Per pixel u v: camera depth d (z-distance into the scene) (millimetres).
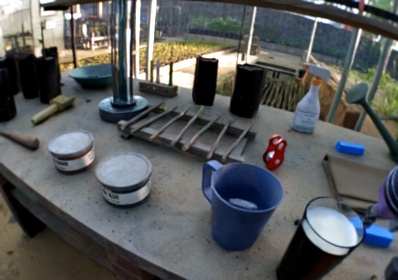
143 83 869
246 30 12514
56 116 634
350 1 569
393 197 182
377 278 251
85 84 836
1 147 457
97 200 369
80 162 415
